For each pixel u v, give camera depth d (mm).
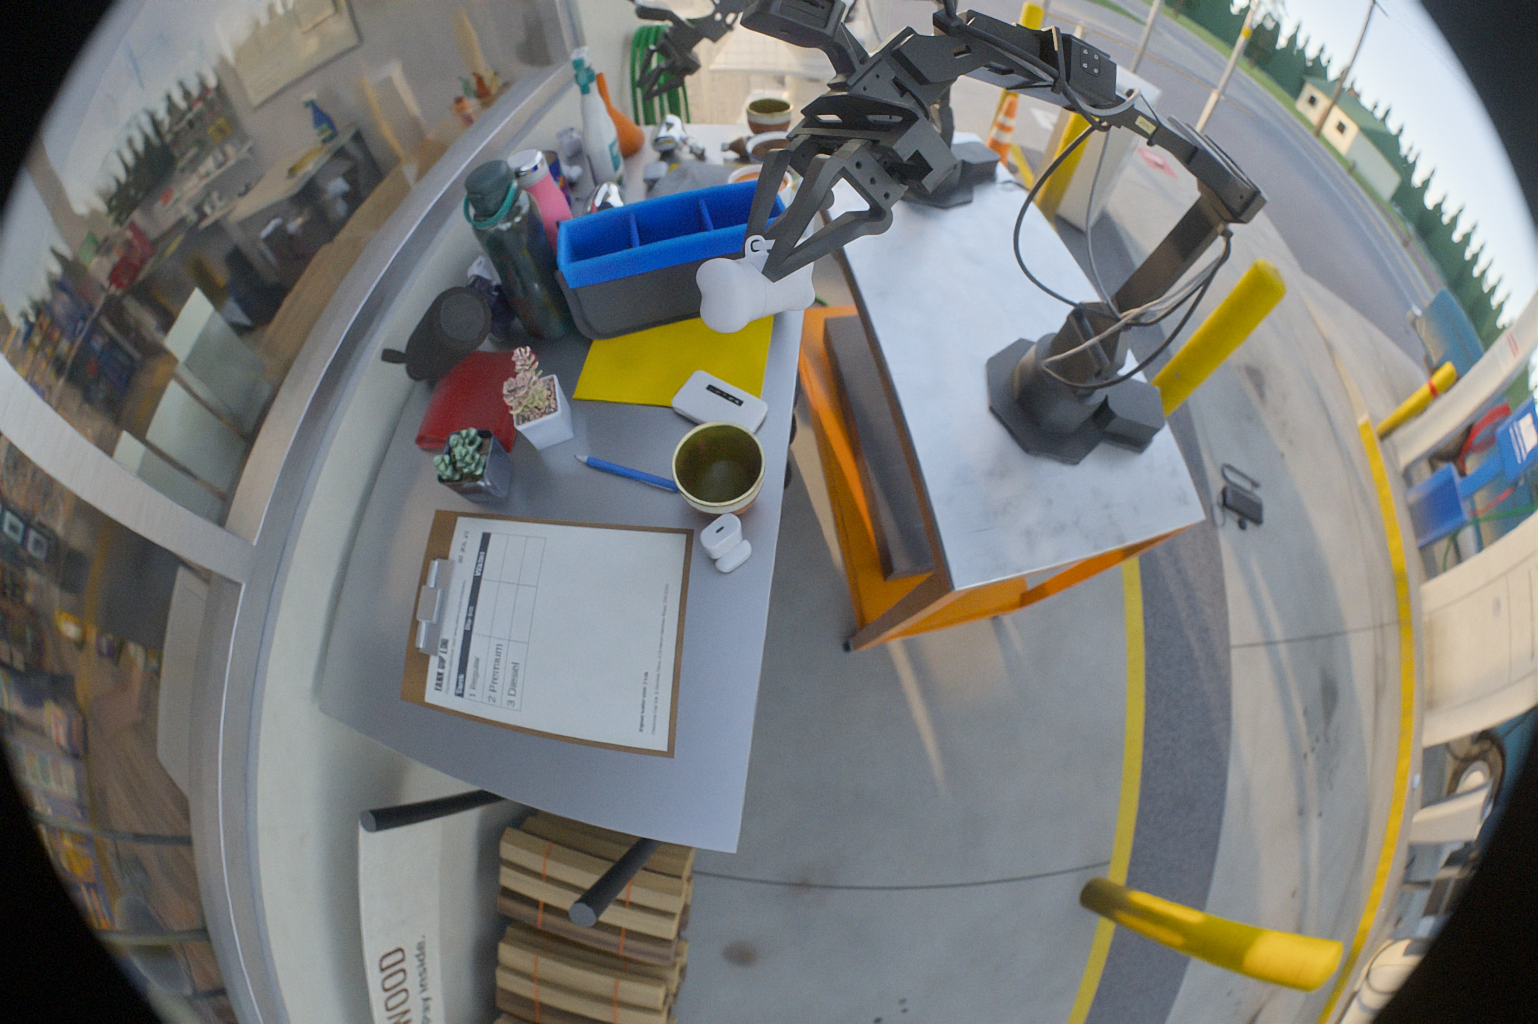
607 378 597
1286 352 1898
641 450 561
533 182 490
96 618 554
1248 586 1361
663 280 558
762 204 294
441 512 527
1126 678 1271
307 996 198
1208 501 1513
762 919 1031
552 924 706
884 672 1321
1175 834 1021
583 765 423
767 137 738
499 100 770
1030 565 576
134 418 1831
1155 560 1426
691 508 532
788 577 1436
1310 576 1348
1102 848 1047
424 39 985
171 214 1230
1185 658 1277
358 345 529
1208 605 1346
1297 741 1062
